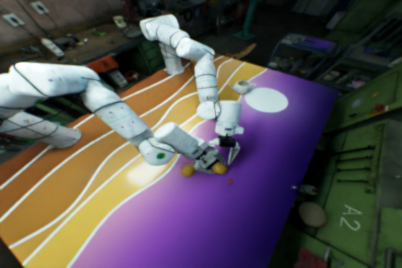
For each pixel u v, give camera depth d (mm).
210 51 678
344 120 1139
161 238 539
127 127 472
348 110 1193
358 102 1150
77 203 604
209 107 582
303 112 899
